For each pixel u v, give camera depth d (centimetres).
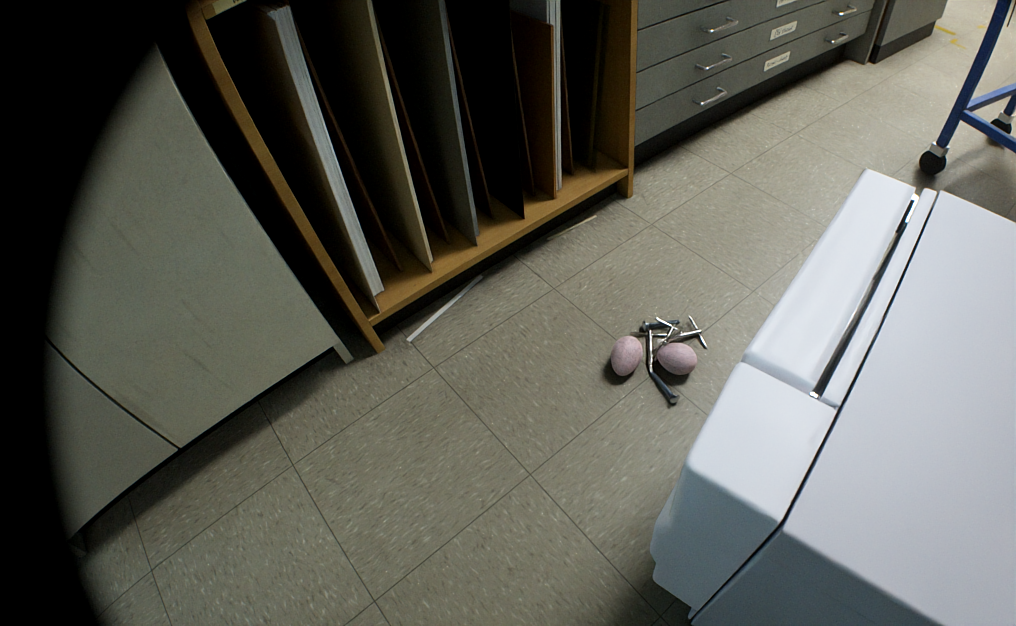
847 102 152.3
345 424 88.6
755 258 111.0
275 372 81.1
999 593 27.9
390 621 70.1
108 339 57.3
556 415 89.2
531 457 84.6
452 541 76.8
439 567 74.6
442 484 82.1
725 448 34.2
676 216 119.5
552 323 101.2
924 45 183.9
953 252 44.8
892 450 33.6
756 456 33.9
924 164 129.1
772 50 130.6
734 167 130.7
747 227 117.0
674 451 84.9
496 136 96.6
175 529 77.1
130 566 72.9
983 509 31.0
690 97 120.0
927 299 41.4
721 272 108.7
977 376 36.9
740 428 35.1
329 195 74.0
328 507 79.8
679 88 115.1
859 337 39.5
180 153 51.9
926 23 179.9
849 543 30.1
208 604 70.4
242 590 71.9
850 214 48.5
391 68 71.6
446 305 104.3
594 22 92.8
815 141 138.4
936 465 32.8
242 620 69.4
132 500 79.7
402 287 95.4
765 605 42.9
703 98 123.8
